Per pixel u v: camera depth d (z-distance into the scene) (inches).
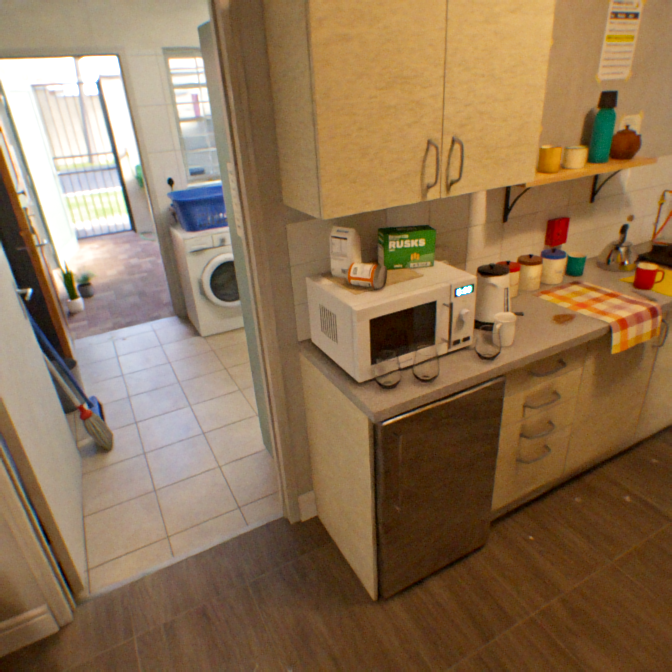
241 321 162.13
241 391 128.69
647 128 93.41
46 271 136.96
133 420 119.84
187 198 155.27
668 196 104.27
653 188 100.80
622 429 90.96
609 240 100.39
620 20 80.30
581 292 84.02
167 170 154.88
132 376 139.18
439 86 56.02
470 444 67.81
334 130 52.13
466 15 54.31
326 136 51.96
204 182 165.68
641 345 82.74
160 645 69.84
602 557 78.16
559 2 73.53
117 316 179.27
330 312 63.76
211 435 112.62
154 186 155.01
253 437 111.02
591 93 83.37
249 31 55.52
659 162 98.55
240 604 74.72
